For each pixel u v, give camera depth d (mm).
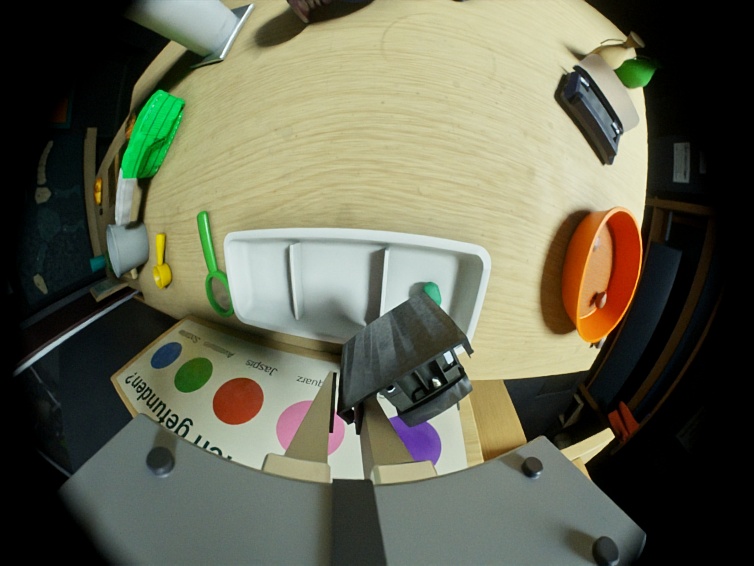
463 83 118
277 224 212
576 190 131
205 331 268
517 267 190
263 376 213
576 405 1118
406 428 169
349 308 237
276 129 165
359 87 138
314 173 185
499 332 225
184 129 158
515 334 222
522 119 119
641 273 481
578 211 140
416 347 83
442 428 166
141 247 240
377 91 139
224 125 161
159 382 146
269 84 137
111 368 153
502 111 122
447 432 161
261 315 243
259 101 148
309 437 56
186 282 277
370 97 143
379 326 121
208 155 180
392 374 77
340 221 203
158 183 200
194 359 205
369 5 75
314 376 227
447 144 154
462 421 171
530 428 1382
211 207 212
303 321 238
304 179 189
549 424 1351
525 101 106
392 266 211
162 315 378
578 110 74
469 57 98
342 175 183
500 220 175
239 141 172
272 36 98
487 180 161
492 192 165
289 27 92
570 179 128
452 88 124
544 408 1240
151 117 91
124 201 136
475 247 164
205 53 85
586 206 133
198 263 254
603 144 76
